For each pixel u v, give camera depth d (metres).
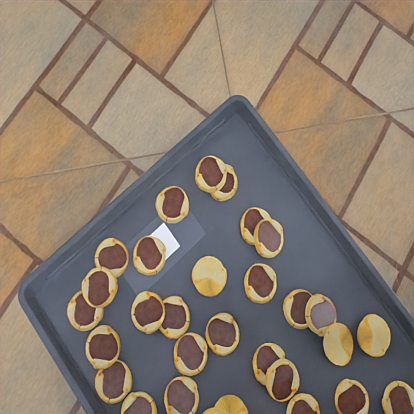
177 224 0.835
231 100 0.873
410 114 0.921
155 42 0.918
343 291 0.828
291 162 0.853
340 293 0.827
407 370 0.805
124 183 0.849
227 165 0.858
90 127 0.869
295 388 0.775
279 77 0.919
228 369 0.785
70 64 0.895
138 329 0.790
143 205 0.839
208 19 0.938
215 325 0.793
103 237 0.821
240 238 0.838
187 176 0.857
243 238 0.838
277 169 0.872
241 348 0.794
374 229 0.861
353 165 0.888
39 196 0.833
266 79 0.916
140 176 0.828
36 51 0.896
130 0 0.936
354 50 0.945
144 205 0.839
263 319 0.808
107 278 0.789
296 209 0.857
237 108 0.886
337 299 0.824
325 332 0.792
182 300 0.806
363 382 0.795
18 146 0.851
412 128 0.914
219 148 0.874
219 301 0.810
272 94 0.910
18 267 0.802
